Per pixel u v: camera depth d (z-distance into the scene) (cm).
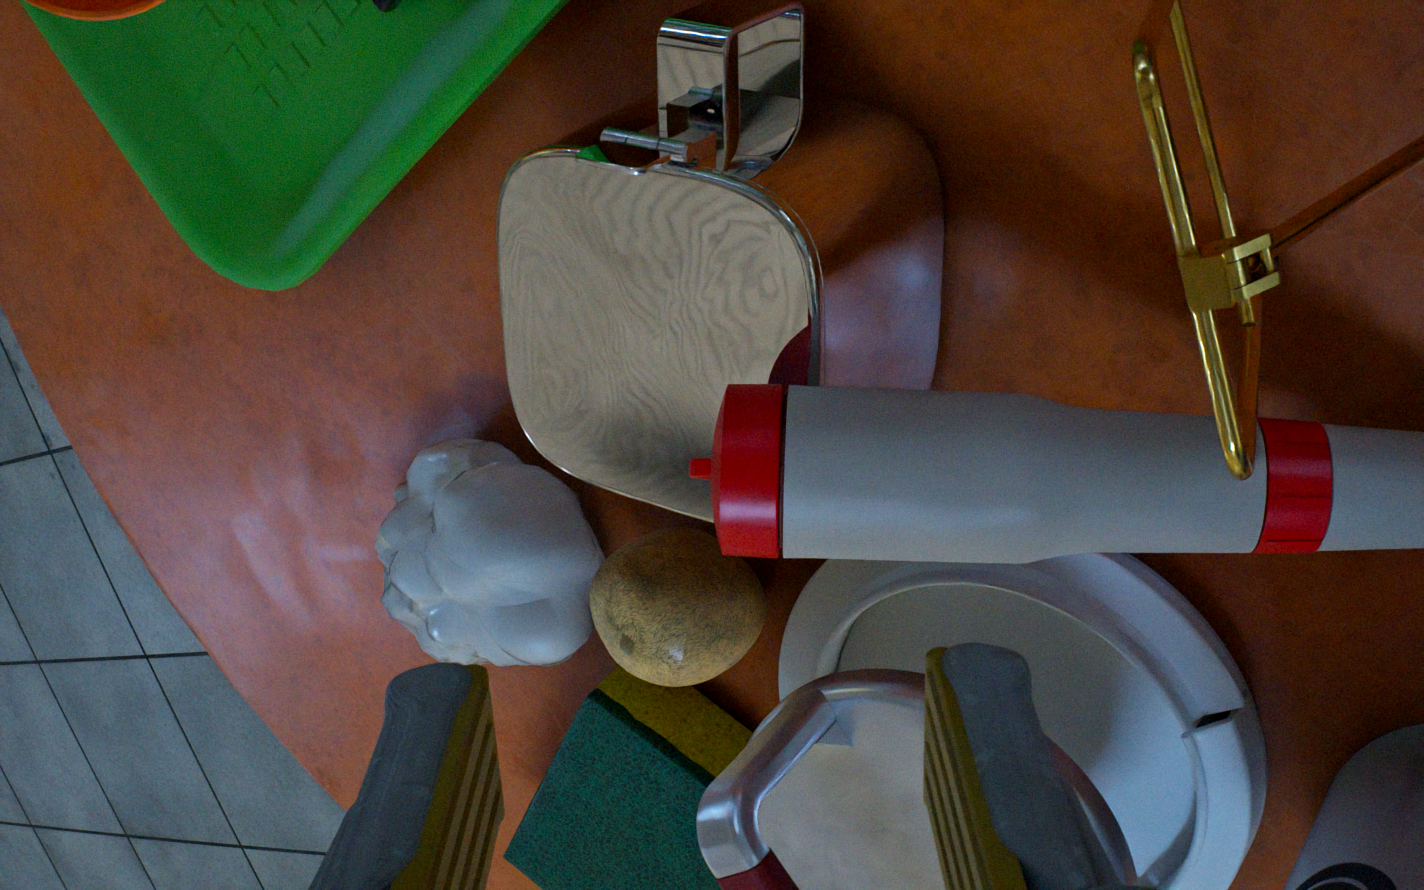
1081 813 19.9
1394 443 35.6
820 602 48.7
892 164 40.5
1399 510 35.2
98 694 232.8
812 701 42.0
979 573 44.7
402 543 53.8
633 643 48.1
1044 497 35.4
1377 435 35.9
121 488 68.8
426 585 53.3
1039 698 46.4
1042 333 42.7
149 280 62.0
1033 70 39.9
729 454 35.8
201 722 219.7
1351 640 41.3
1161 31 27.2
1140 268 40.5
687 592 47.9
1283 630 42.3
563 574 51.3
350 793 68.6
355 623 63.5
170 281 61.3
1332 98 36.2
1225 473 35.3
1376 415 38.6
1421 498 35.2
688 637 47.6
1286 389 39.6
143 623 217.6
